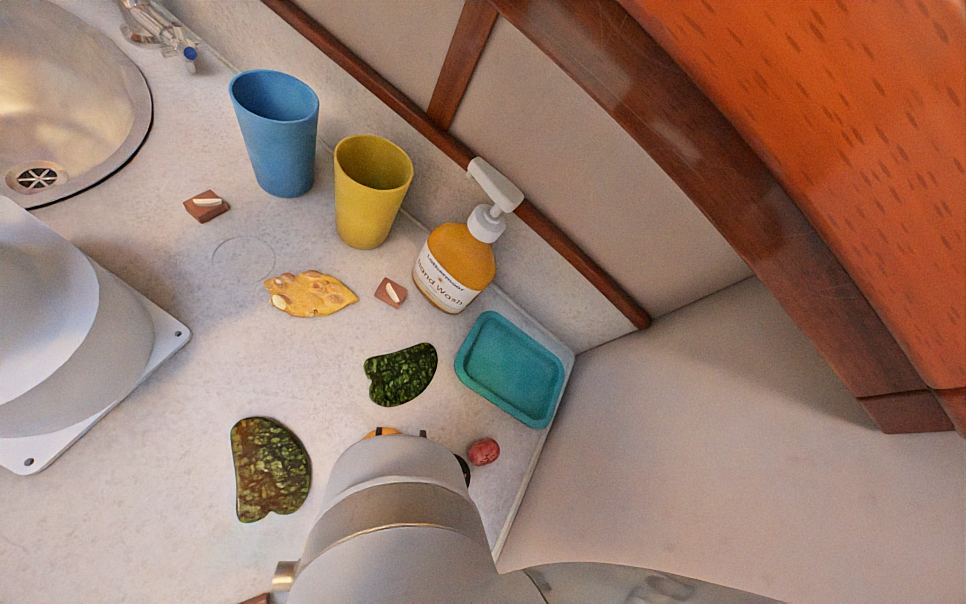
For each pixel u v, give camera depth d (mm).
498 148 280
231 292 255
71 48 286
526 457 330
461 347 326
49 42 282
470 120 272
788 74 53
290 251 295
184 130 287
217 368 229
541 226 300
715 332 240
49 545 151
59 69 300
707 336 245
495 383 345
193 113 298
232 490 205
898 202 56
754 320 214
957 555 83
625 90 83
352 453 145
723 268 253
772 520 131
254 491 206
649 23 58
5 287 120
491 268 293
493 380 345
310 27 258
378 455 141
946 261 58
